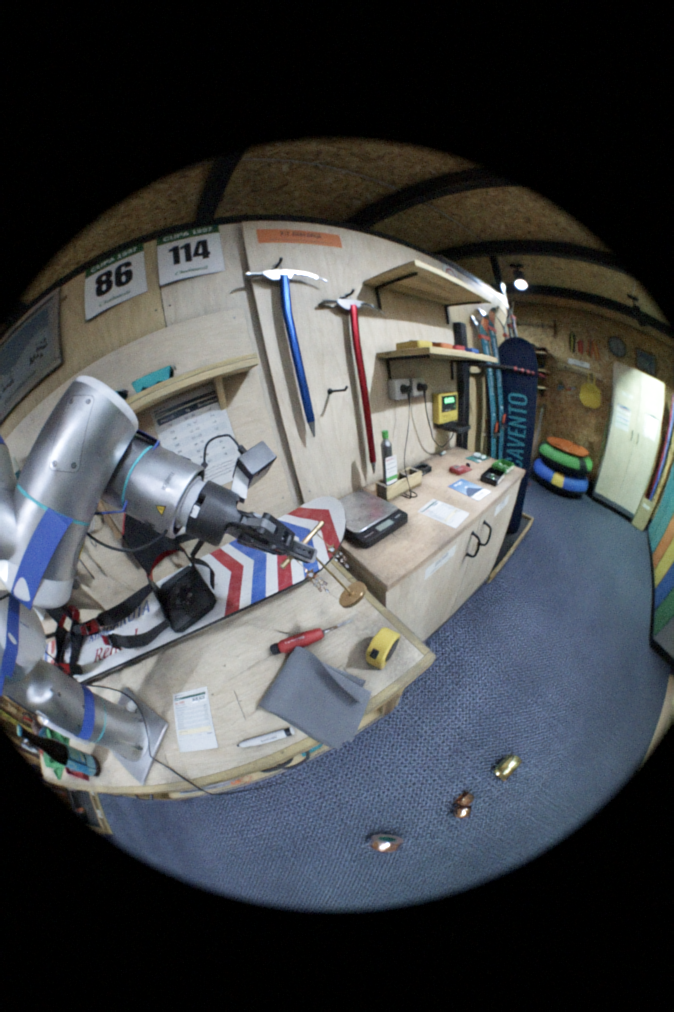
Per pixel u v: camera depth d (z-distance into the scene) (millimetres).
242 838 308
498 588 1375
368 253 448
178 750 252
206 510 237
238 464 280
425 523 697
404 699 964
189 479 223
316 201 359
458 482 862
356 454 854
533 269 614
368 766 702
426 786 549
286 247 345
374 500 776
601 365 1068
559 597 1131
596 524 1512
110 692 329
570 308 936
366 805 518
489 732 678
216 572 582
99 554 473
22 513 64
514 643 1031
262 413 606
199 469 242
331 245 387
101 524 453
